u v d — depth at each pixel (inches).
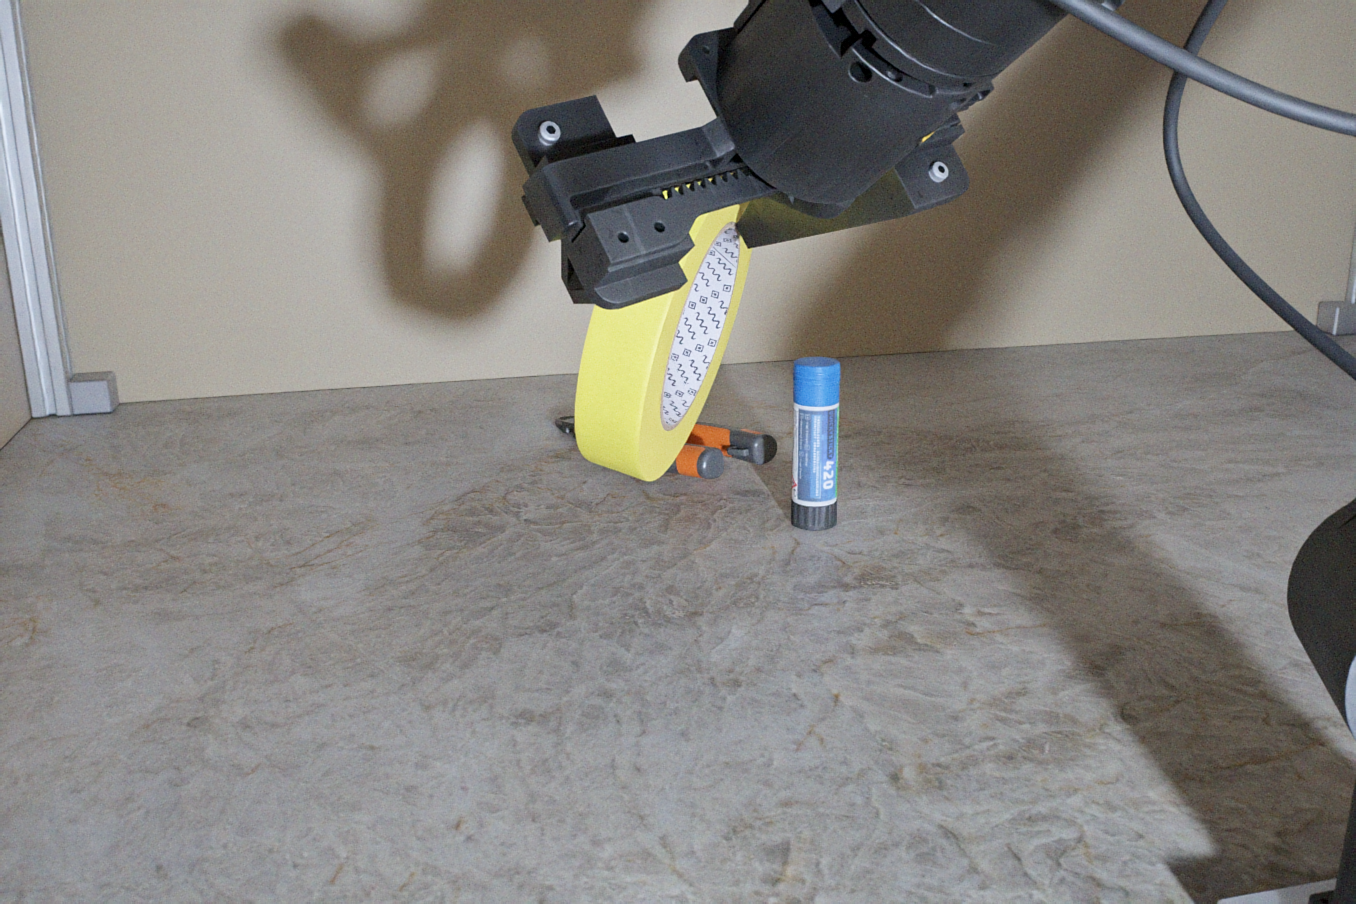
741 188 14.39
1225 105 43.98
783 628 23.79
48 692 21.64
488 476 32.35
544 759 19.52
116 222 37.95
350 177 38.95
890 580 25.82
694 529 28.66
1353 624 12.19
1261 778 18.63
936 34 11.64
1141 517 28.97
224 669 22.44
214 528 29.08
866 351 44.01
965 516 29.20
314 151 38.51
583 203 13.47
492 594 25.42
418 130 38.94
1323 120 11.05
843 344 43.77
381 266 39.92
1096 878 16.49
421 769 19.28
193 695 21.53
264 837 17.61
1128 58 42.77
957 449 33.96
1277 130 44.66
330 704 21.22
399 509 30.13
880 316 43.74
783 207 17.85
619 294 13.90
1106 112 43.19
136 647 23.29
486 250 40.43
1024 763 19.20
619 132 40.17
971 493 30.67
